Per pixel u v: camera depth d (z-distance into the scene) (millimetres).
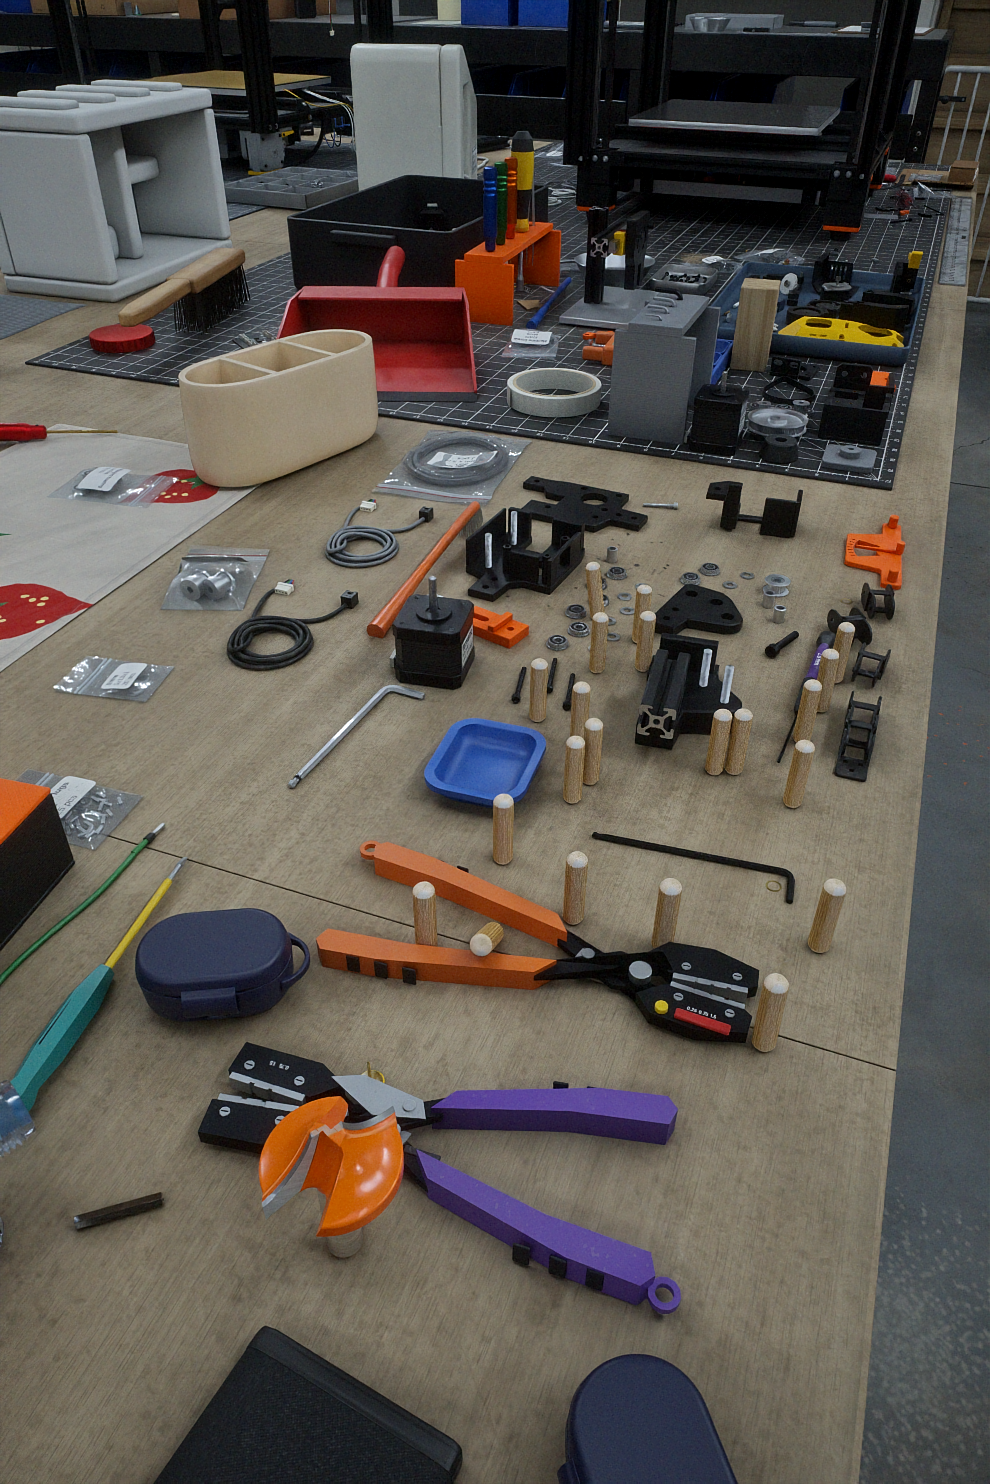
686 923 482
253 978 420
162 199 1516
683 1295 348
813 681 571
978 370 3519
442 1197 369
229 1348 335
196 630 689
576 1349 335
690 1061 422
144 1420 318
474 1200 360
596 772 556
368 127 1566
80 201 1260
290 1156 324
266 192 1817
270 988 428
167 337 1203
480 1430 316
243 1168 384
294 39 2978
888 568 755
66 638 680
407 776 568
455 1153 389
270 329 1231
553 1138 394
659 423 942
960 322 1279
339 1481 294
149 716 611
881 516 834
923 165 2223
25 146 1242
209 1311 344
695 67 2666
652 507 846
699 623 689
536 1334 338
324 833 531
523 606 716
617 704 623
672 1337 338
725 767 570
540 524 820
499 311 1241
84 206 1262
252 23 1844
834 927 457
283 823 537
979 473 2817
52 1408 321
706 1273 354
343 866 511
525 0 2787
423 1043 429
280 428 853
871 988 453
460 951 453
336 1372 317
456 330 1182
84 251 1297
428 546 788
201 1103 406
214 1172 383
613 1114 387
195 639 680
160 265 1403
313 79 2184
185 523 815
